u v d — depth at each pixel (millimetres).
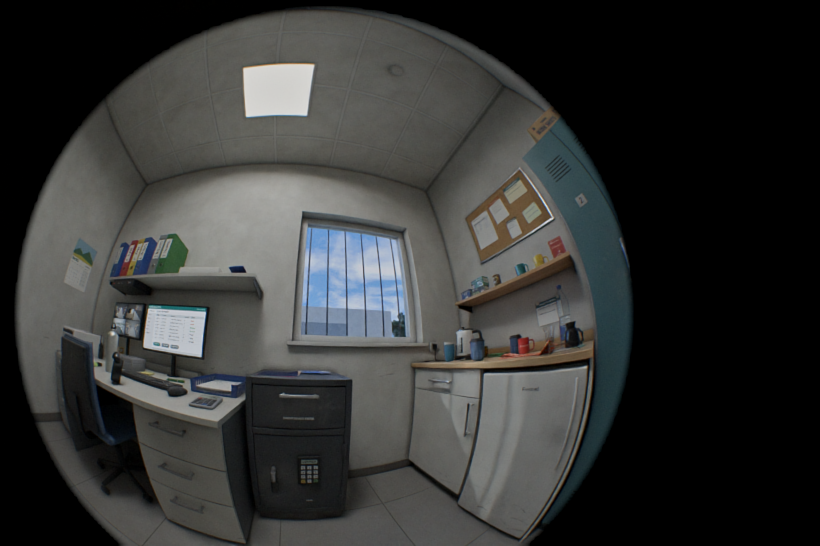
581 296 306
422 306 1423
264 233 1367
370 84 661
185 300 1161
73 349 272
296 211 1456
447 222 1556
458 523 333
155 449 385
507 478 295
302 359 1202
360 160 1551
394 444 1142
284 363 1179
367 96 793
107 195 743
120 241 1140
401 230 1647
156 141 815
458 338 1117
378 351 1286
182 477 348
